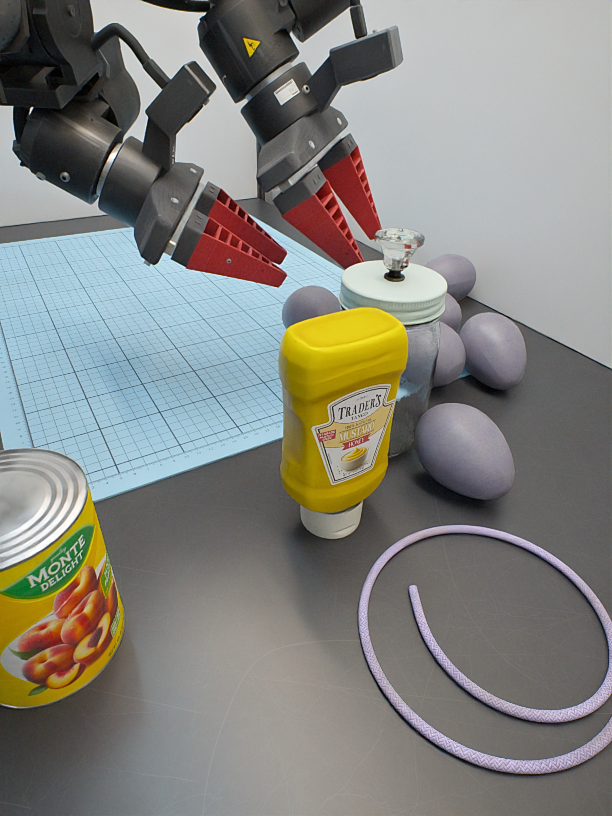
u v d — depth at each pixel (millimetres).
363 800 230
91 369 506
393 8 659
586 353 560
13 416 442
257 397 476
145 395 473
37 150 358
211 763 240
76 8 326
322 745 247
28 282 670
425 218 710
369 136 762
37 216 872
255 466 404
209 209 435
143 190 377
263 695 265
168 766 238
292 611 304
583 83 489
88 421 440
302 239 850
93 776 234
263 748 245
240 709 259
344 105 791
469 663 282
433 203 690
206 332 575
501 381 480
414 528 358
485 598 315
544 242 567
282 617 300
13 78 344
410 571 329
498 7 540
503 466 355
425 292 342
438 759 244
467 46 583
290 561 332
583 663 284
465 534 355
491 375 481
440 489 390
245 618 299
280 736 250
